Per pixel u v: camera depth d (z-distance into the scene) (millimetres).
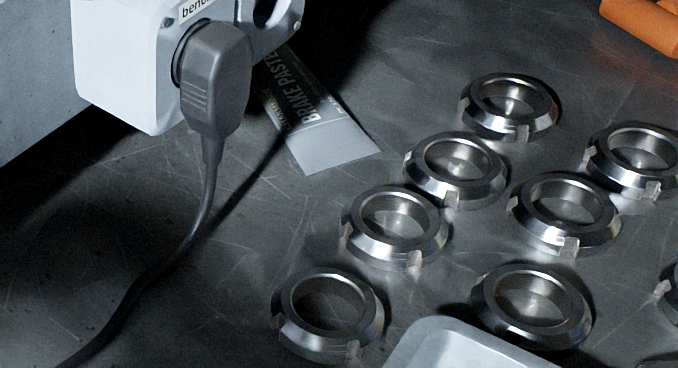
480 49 736
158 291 587
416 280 580
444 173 643
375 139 671
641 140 642
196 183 652
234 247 608
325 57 742
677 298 541
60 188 657
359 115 691
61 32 540
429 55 735
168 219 629
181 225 625
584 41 735
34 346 563
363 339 536
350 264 592
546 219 586
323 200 632
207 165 573
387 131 676
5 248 621
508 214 606
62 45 546
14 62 523
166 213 633
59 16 533
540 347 527
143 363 550
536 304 561
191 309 575
